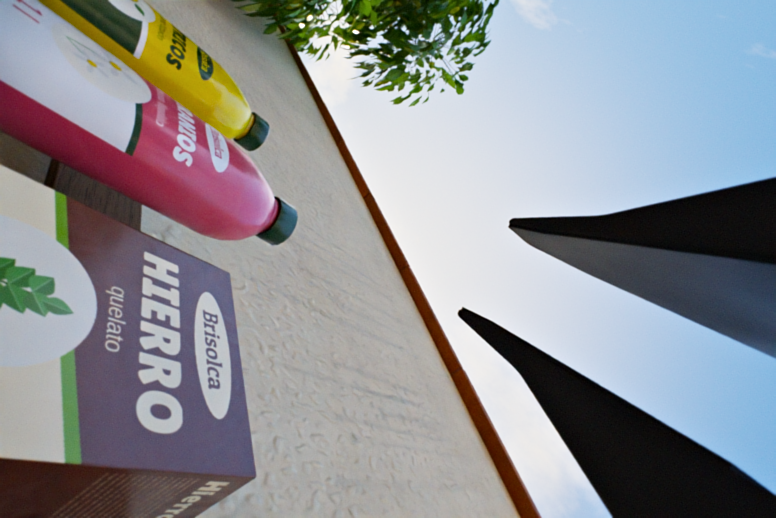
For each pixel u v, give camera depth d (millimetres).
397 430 590
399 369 723
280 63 1640
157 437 162
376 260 1009
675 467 68
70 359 154
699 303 103
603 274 119
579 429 83
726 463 64
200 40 1019
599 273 120
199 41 1008
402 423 613
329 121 1593
